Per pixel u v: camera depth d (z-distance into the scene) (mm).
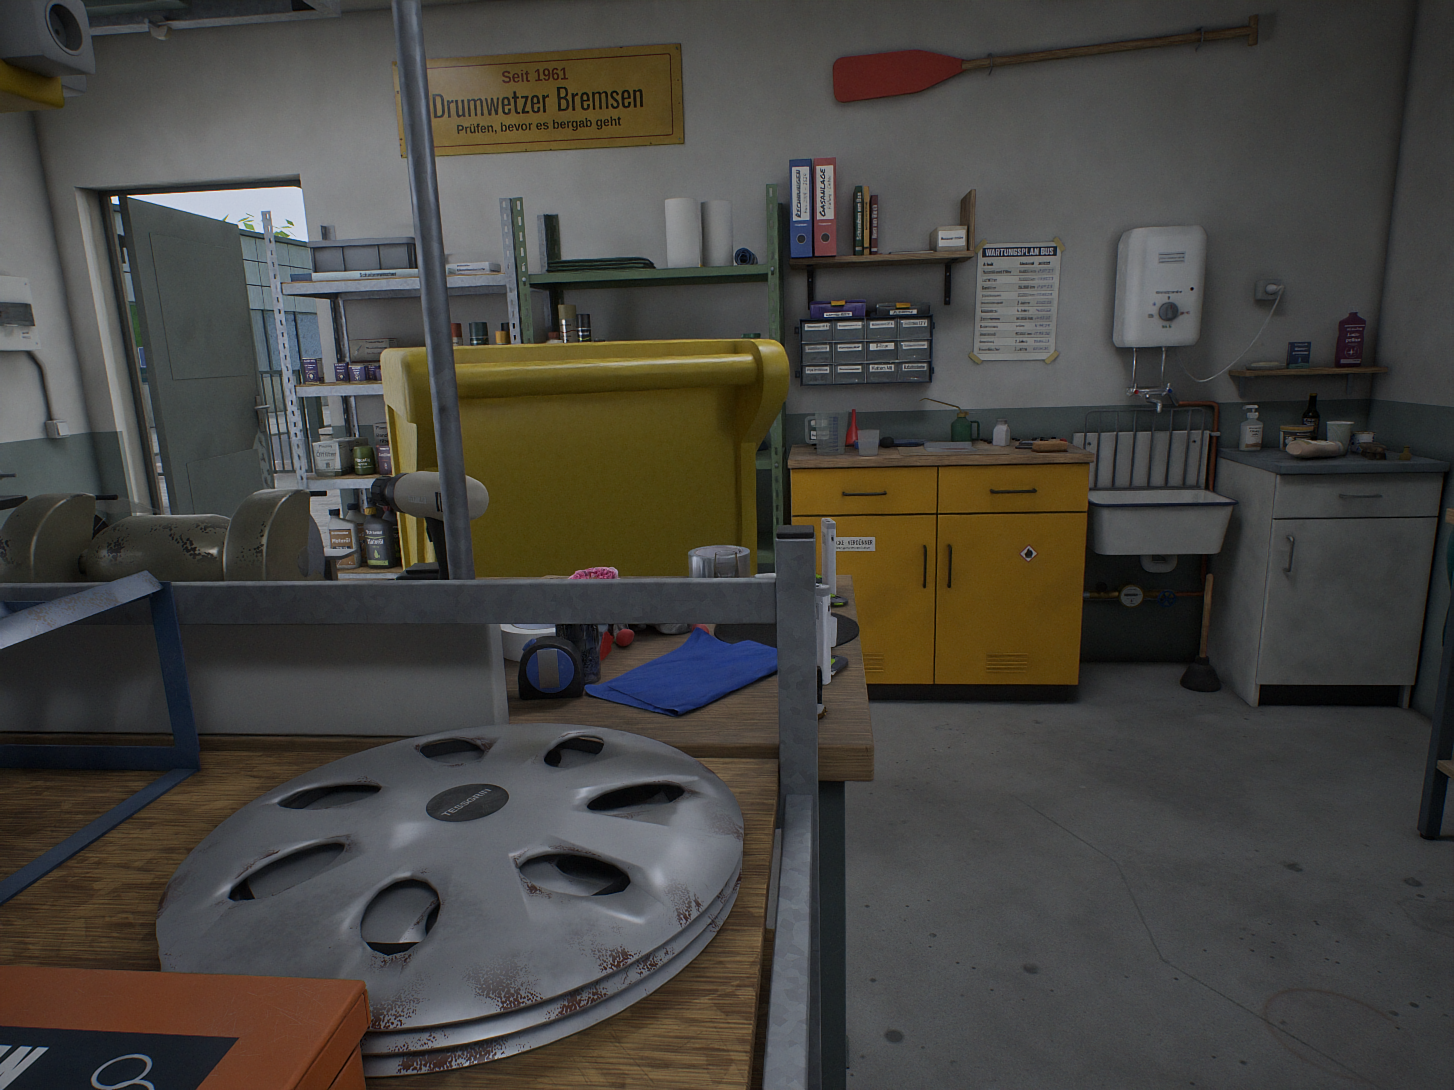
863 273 3520
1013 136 3361
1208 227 3362
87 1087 408
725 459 2210
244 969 540
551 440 2039
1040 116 3337
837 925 993
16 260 3627
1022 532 3187
